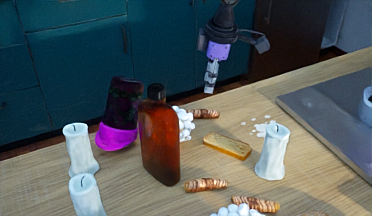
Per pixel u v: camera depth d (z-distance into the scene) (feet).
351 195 2.467
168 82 7.726
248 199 2.349
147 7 6.616
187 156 2.743
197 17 7.195
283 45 8.467
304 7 8.130
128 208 2.391
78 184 2.088
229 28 2.492
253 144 2.838
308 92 3.247
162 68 7.466
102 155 2.758
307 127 2.941
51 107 6.830
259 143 2.846
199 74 7.989
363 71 3.493
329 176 2.591
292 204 2.410
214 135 2.849
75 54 6.485
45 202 2.437
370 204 2.413
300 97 3.192
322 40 9.664
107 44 6.651
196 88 8.483
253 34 8.043
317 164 2.678
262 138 2.889
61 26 6.166
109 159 2.726
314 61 9.256
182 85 7.940
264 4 7.588
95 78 6.909
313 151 2.778
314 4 8.216
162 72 7.519
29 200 2.451
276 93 3.346
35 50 6.148
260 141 2.863
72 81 6.735
